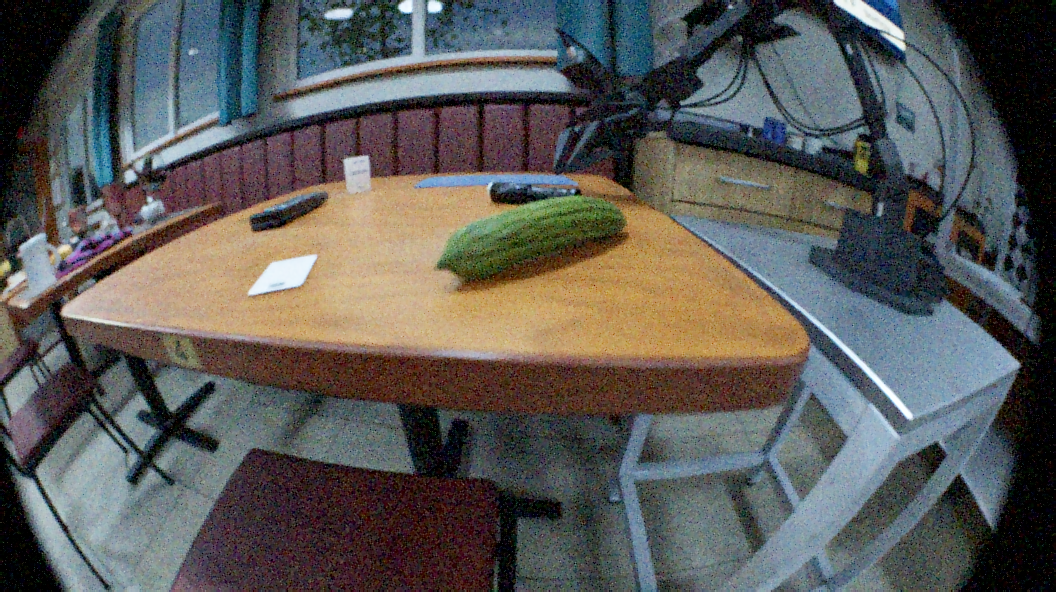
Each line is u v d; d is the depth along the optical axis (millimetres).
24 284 419
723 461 774
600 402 148
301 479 388
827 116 971
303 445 981
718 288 203
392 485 400
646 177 1009
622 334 154
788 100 985
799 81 932
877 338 188
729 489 832
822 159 714
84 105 961
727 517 752
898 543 462
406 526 349
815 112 978
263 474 383
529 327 160
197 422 982
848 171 709
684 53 374
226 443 927
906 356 162
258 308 177
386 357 145
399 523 352
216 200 1229
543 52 1103
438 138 1128
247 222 439
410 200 471
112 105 981
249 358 155
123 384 1072
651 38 852
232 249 303
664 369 139
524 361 142
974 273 389
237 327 157
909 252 230
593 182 659
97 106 848
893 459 128
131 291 214
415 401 156
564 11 902
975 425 170
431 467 707
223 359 158
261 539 296
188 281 225
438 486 404
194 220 739
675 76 405
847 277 287
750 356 137
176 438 886
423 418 641
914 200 605
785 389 142
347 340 149
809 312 227
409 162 1154
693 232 444
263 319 165
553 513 792
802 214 821
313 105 1147
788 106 997
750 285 210
